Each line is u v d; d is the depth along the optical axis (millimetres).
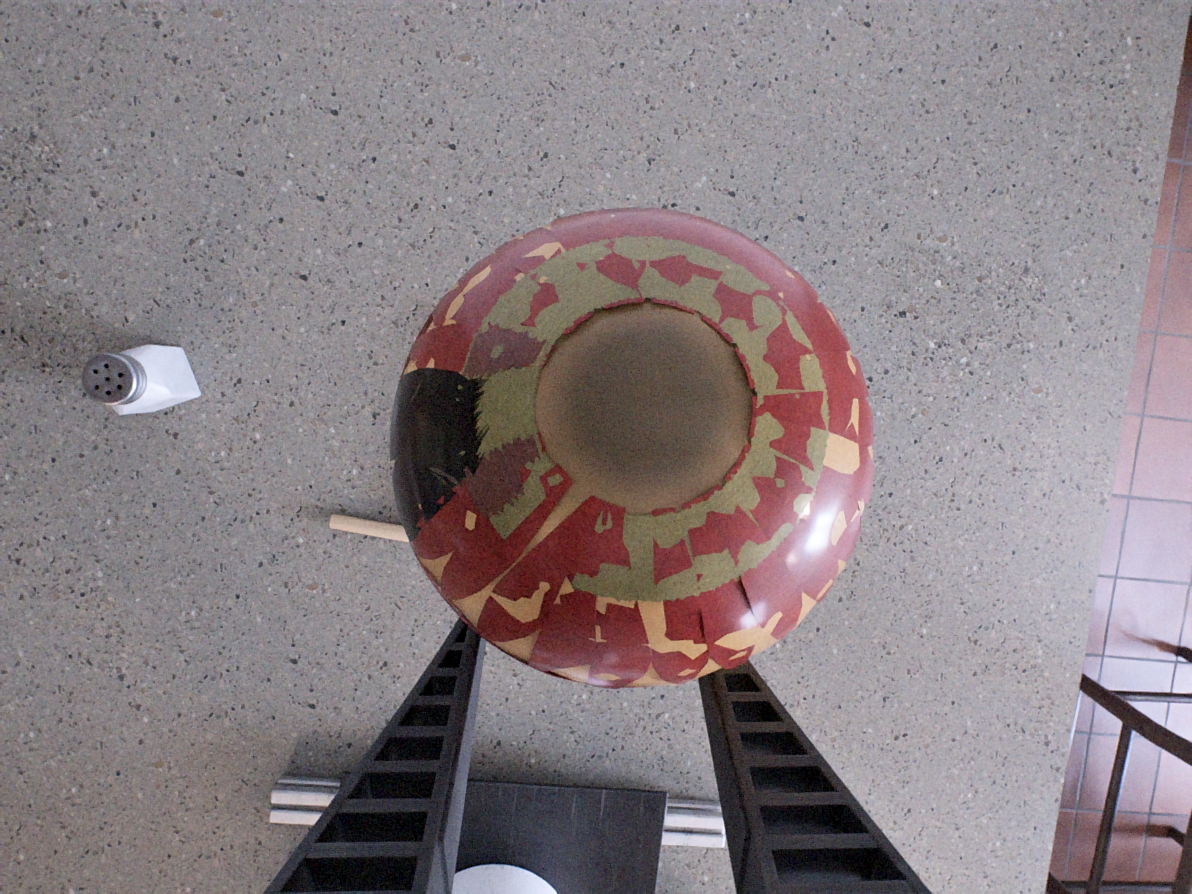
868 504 741
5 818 696
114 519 681
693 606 119
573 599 119
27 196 652
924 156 716
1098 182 733
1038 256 734
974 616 761
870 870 127
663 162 696
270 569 697
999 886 790
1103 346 748
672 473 116
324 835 126
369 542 703
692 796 752
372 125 671
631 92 688
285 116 664
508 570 121
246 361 679
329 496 696
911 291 726
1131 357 751
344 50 664
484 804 696
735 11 689
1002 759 777
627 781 744
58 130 649
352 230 677
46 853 702
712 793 753
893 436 737
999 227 728
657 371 119
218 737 706
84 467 675
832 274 718
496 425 119
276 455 689
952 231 724
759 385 120
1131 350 750
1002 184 725
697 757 749
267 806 716
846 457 127
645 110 690
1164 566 1576
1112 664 1586
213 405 680
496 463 119
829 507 125
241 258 671
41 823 699
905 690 761
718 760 150
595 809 706
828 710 756
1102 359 749
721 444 117
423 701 154
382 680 715
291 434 688
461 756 144
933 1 704
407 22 666
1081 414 752
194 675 700
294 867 119
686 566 117
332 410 689
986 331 736
